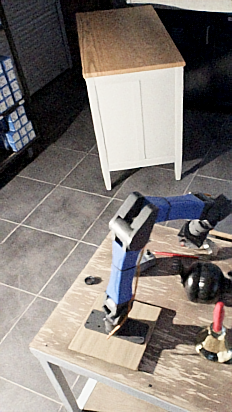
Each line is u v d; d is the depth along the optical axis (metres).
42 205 2.890
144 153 2.785
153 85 2.444
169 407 1.053
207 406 1.011
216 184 2.955
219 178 3.006
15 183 3.104
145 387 1.055
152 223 0.910
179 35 3.383
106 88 2.410
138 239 0.914
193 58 3.470
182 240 1.278
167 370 1.085
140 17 2.996
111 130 2.618
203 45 3.360
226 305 1.227
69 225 2.716
